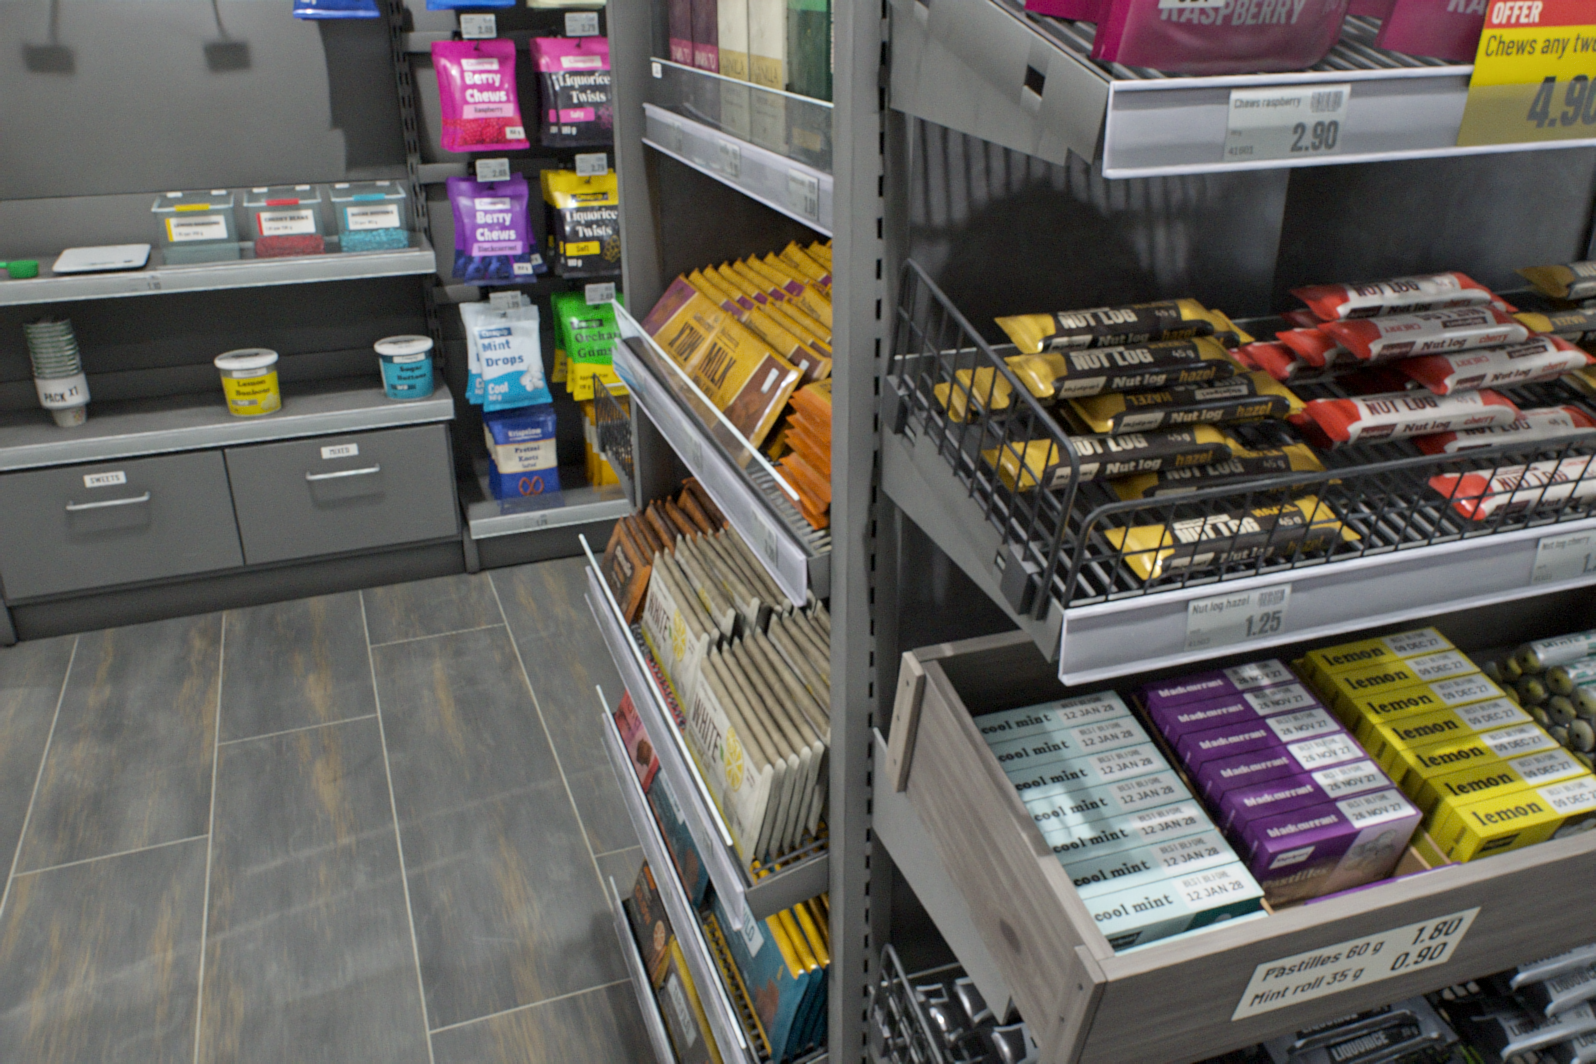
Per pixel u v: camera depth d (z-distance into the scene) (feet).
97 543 9.331
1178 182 2.790
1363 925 2.302
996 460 2.334
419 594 10.237
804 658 3.625
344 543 9.967
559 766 8.022
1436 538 2.318
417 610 9.982
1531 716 3.145
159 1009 6.186
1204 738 2.757
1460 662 3.020
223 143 9.597
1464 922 2.427
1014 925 2.438
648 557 4.618
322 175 9.911
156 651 9.415
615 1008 6.158
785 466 3.353
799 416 3.282
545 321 10.936
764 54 3.356
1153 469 2.279
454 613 9.931
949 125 2.257
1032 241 2.728
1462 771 2.735
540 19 10.047
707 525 4.666
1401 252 3.059
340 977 6.365
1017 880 2.398
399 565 10.360
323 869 7.125
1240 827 2.605
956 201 2.636
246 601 10.033
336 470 9.738
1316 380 2.694
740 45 3.535
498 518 10.335
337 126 9.823
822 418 3.084
